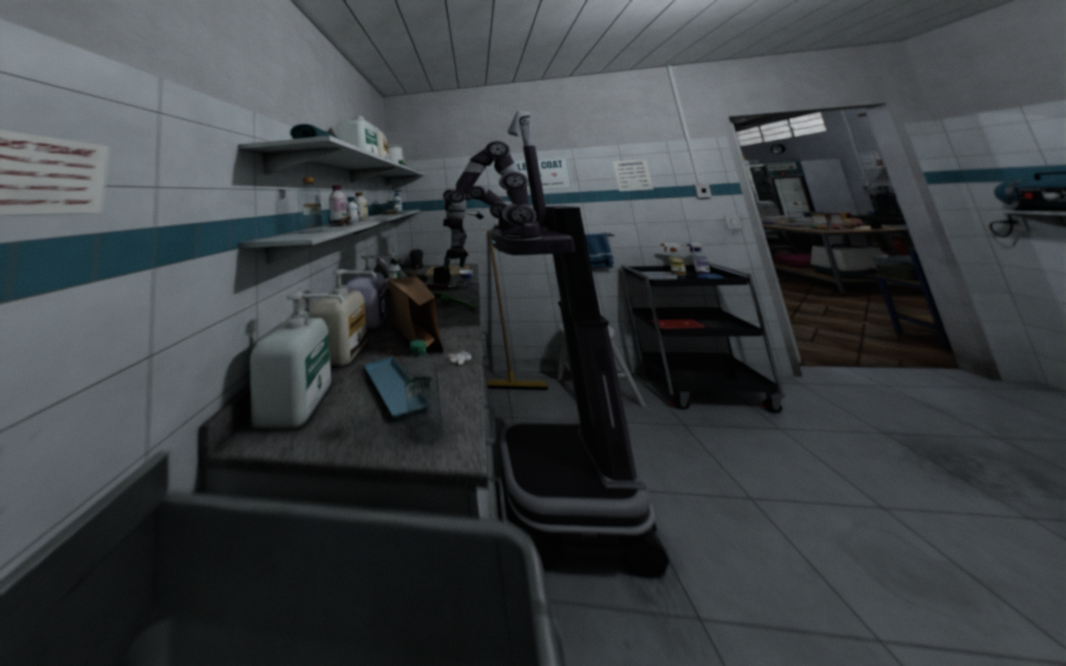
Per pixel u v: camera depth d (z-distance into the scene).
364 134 1.401
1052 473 1.254
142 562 0.528
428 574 0.482
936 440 1.437
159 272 0.637
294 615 0.502
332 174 1.485
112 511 0.490
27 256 0.455
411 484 0.604
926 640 0.832
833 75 2.173
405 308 1.091
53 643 0.419
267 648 0.501
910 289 3.245
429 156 2.530
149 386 0.590
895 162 2.094
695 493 1.259
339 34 1.630
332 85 1.653
